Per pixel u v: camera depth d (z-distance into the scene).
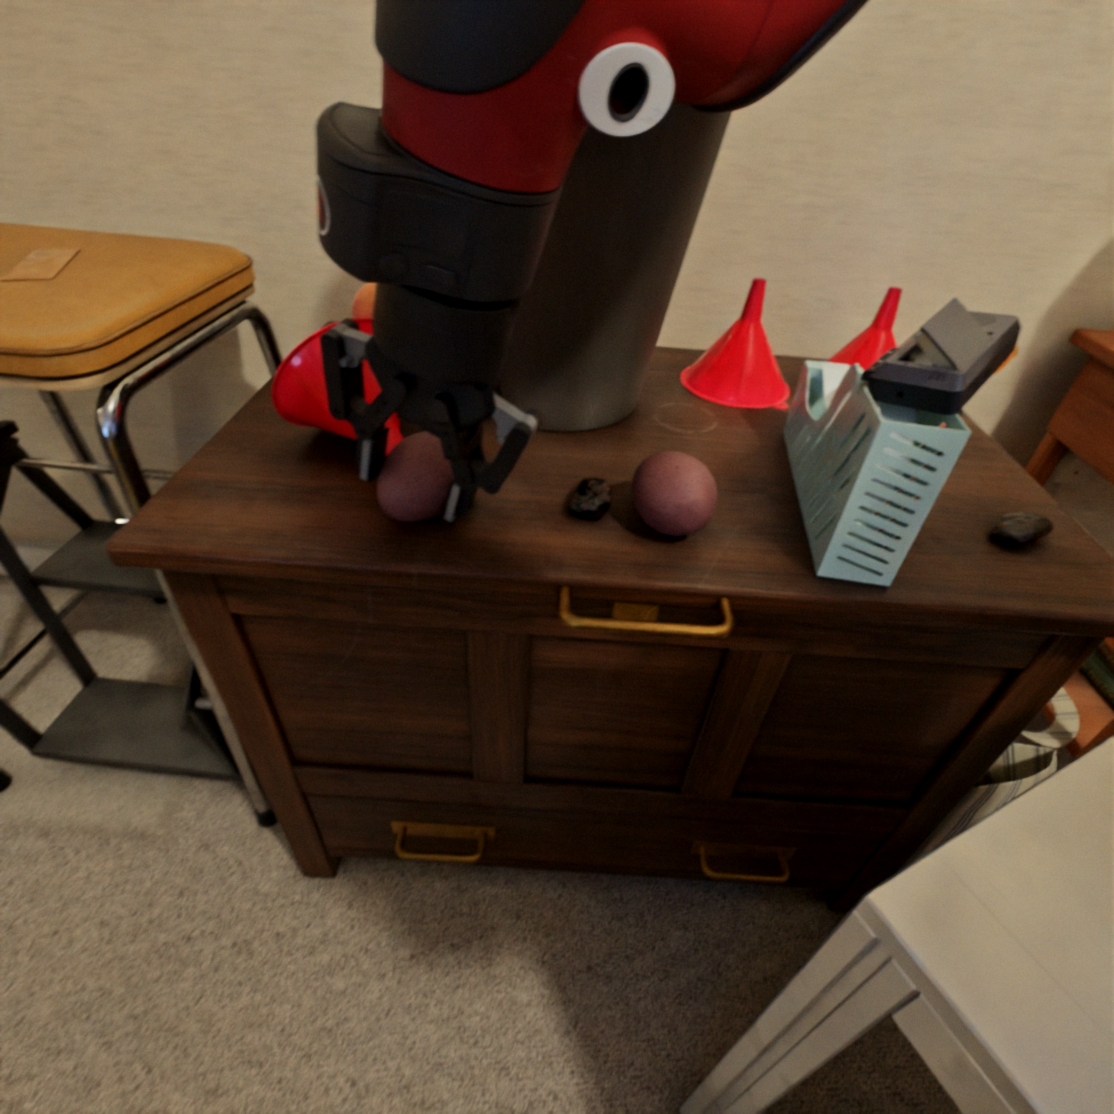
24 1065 0.633
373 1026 0.676
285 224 0.778
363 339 0.364
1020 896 0.303
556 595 0.429
